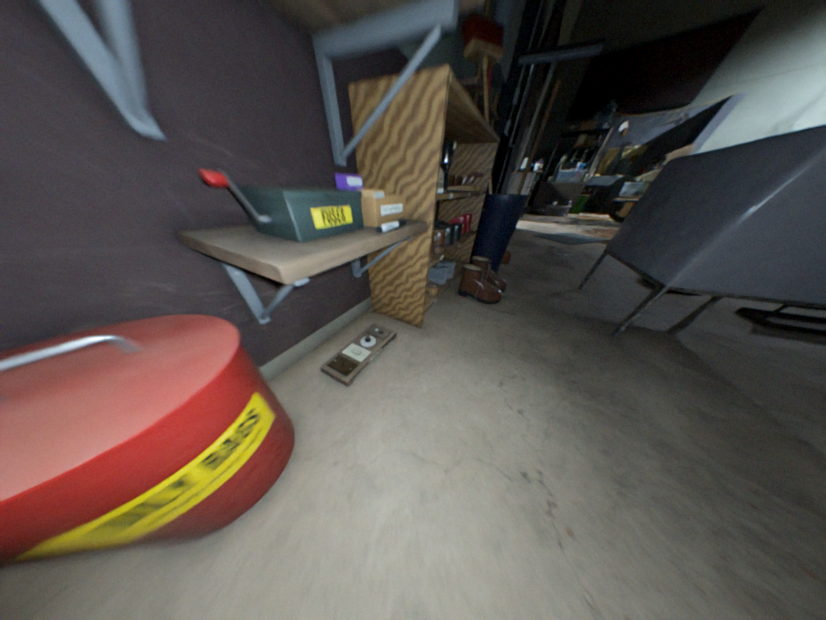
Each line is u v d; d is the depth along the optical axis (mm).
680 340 976
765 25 4341
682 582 385
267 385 437
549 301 1261
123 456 217
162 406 235
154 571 371
